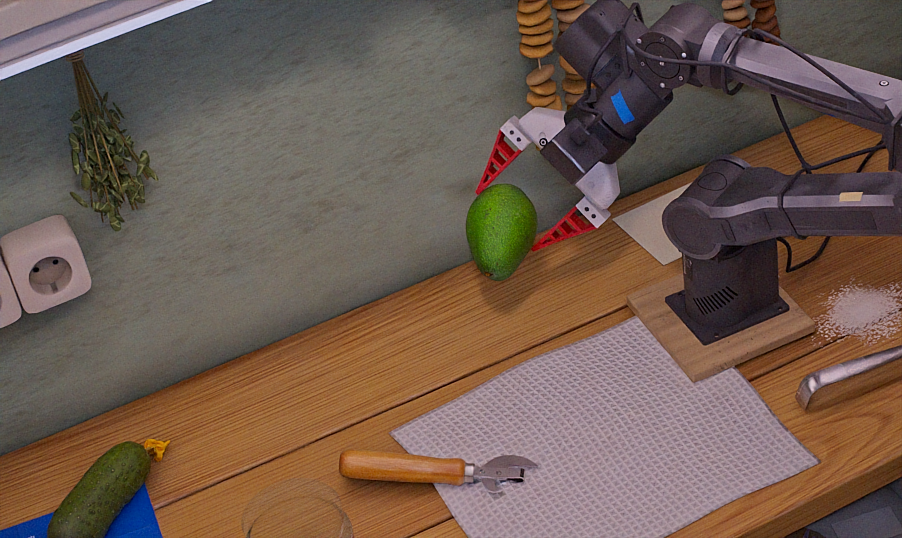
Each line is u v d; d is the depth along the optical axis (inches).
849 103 53.45
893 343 62.29
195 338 65.61
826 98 53.92
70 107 57.90
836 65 54.48
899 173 55.72
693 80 56.99
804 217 57.39
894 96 52.76
